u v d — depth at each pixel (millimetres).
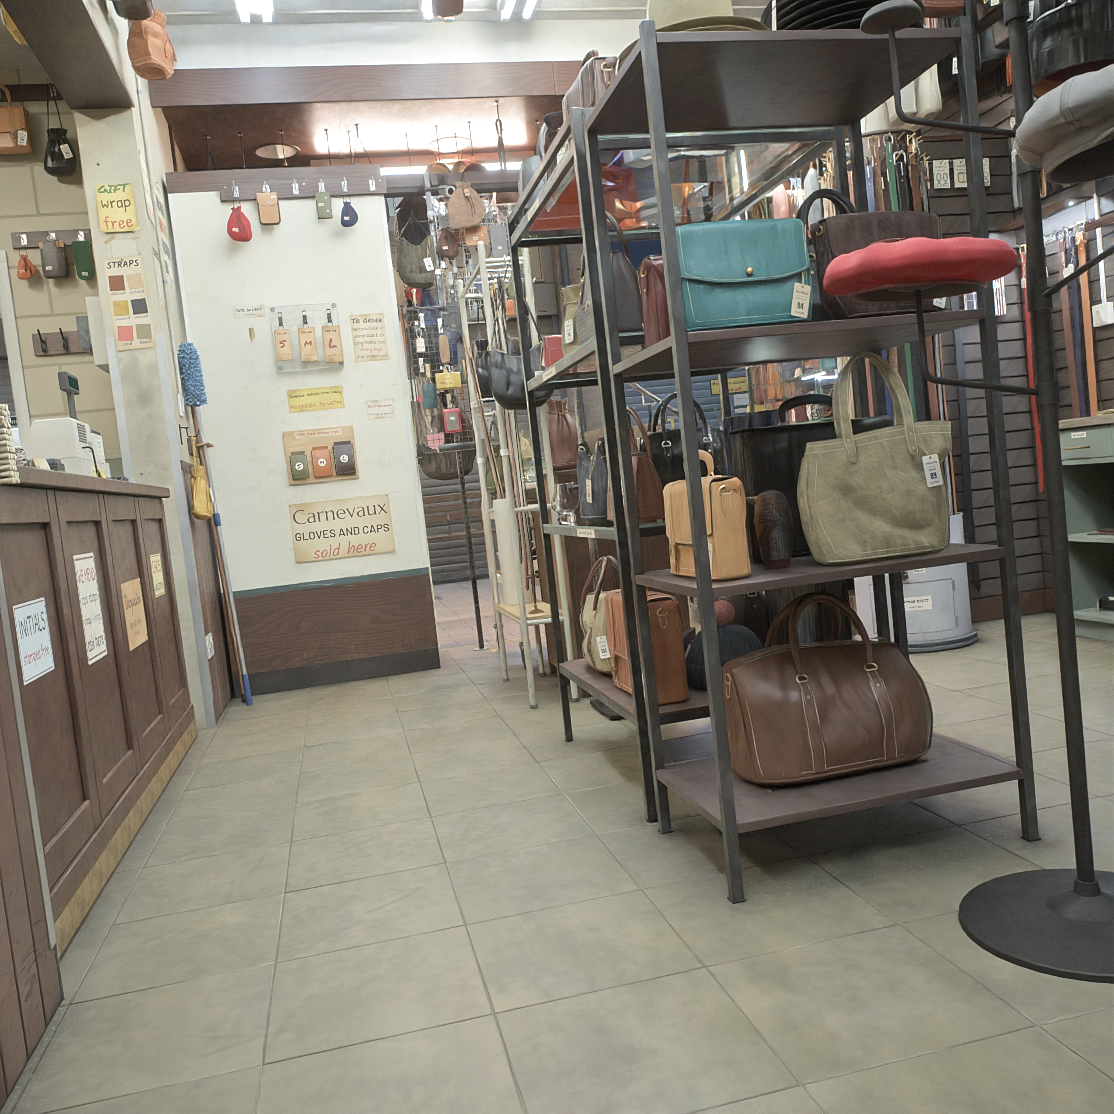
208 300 4387
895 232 1852
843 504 1876
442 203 4987
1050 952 1468
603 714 3369
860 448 1878
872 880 1825
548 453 3552
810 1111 1197
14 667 1667
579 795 2518
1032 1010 1356
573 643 3712
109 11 3519
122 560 2917
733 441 2090
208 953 1831
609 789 2539
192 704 3723
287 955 1787
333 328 4438
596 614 2752
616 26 4748
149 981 1744
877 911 1699
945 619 3792
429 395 4560
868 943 1592
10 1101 1414
